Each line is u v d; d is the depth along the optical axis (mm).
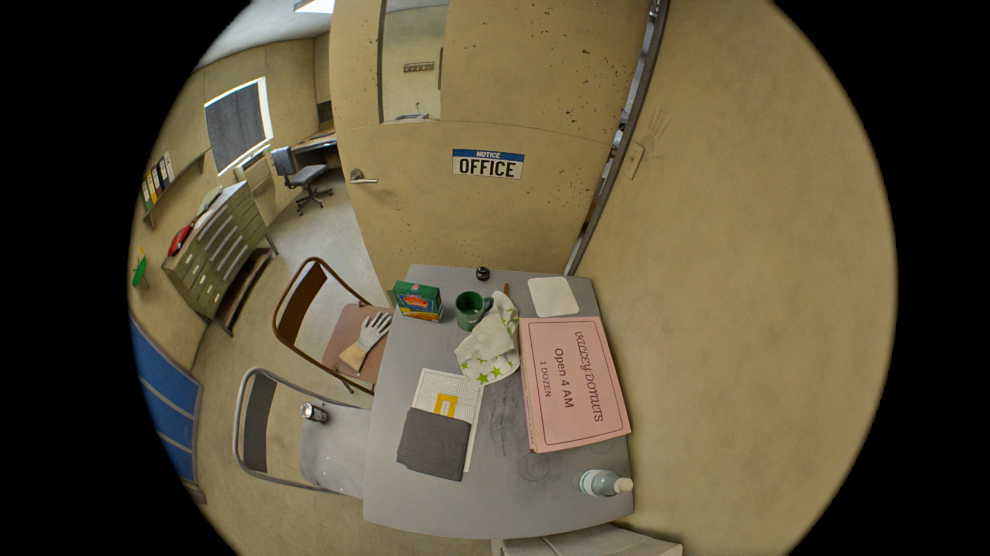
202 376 602
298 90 1499
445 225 956
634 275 632
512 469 458
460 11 337
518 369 639
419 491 384
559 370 573
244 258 1126
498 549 417
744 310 268
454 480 416
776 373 180
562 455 492
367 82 469
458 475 425
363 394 1102
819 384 91
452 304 748
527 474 453
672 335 454
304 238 1820
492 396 578
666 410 422
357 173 719
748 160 230
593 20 353
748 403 219
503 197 867
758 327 234
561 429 474
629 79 497
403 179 776
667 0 194
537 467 467
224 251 865
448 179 796
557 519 374
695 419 330
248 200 1054
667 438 390
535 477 449
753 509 97
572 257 2114
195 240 513
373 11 265
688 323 408
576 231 997
